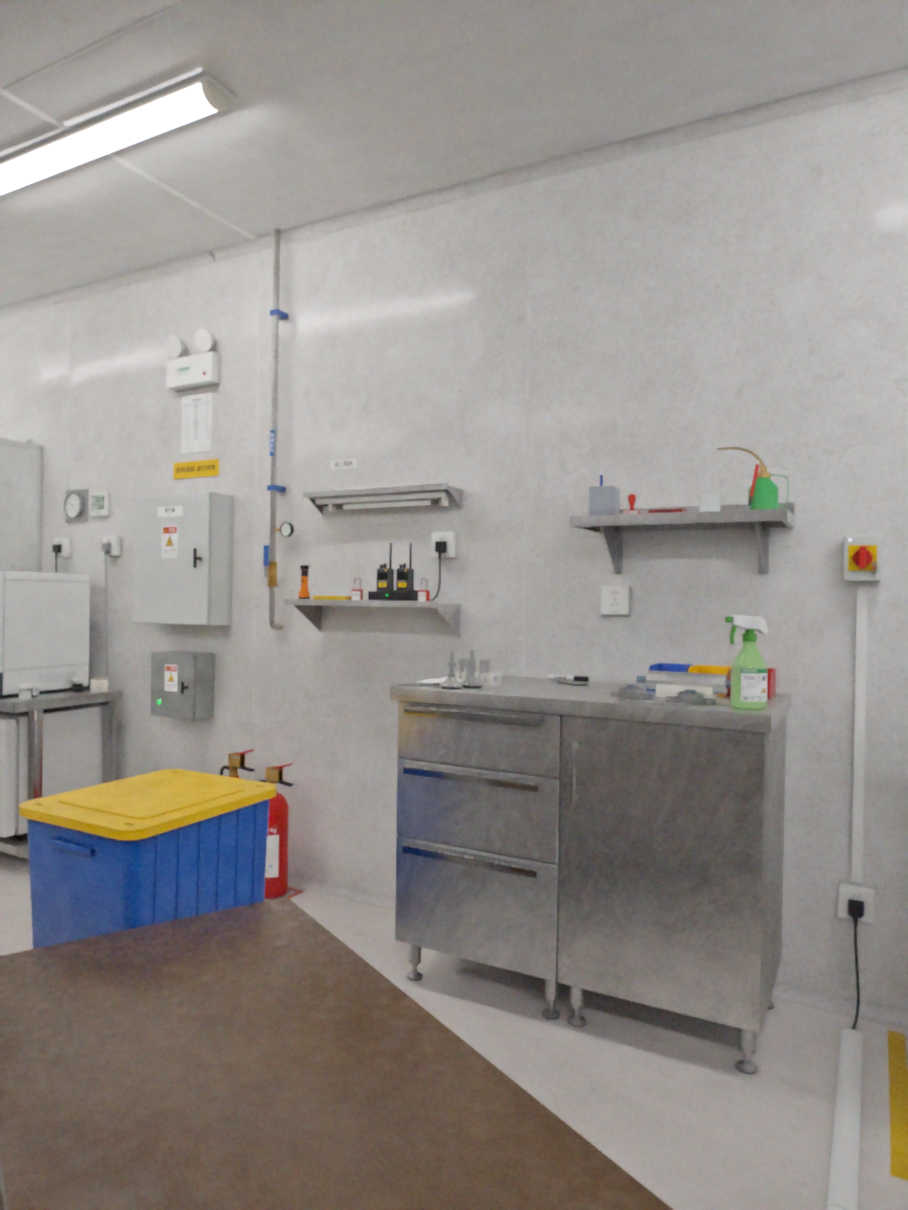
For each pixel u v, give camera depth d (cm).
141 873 171.7
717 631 231.3
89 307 363.7
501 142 243.6
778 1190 147.5
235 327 320.9
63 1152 92.4
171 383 331.0
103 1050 113.5
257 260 315.5
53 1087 104.7
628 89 217.1
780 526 222.9
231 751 321.3
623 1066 187.0
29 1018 121.6
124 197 280.5
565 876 201.8
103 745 341.1
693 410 234.7
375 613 288.2
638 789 193.0
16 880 301.8
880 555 206.1
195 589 312.2
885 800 210.6
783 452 222.9
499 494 264.7
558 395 254.9
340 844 295.4
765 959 184.7
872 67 205.9
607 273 247.2
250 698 316.5
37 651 325.4
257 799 201.1
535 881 205.7
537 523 258.3
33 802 189.0
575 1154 93.6
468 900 215.0
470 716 211.0
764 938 182.1
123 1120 98.4
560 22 192.0
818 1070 186.0
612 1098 174.8
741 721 179.8
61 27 195.6
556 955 203.1
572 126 234.7
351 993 131.3
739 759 181.9
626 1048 194.6
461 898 216.0
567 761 201.7
